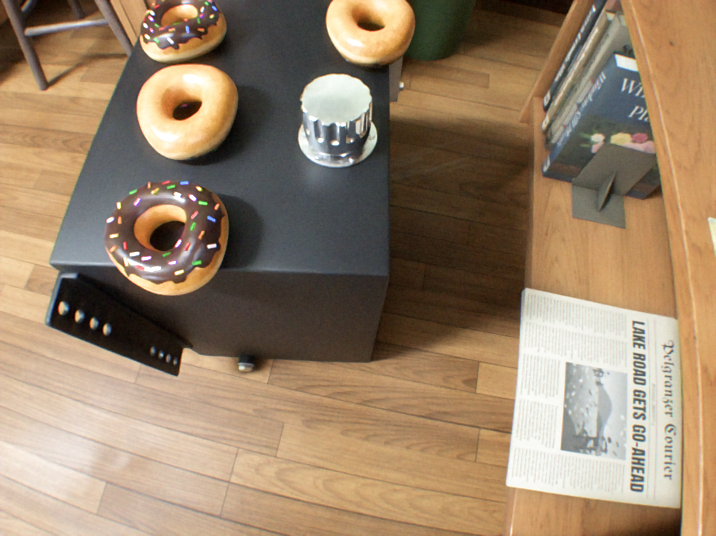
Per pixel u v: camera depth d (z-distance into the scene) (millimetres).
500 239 788
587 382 583
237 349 621
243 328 495
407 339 708
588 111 583
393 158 860
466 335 712
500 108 927
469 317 725
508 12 1082
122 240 289
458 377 683
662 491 518
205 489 606
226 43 428
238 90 398
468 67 980
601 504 527
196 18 387
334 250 329
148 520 583
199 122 333
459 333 713
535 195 730
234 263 323
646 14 432
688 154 343
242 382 674
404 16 390
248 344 583
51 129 889
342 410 659
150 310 438
